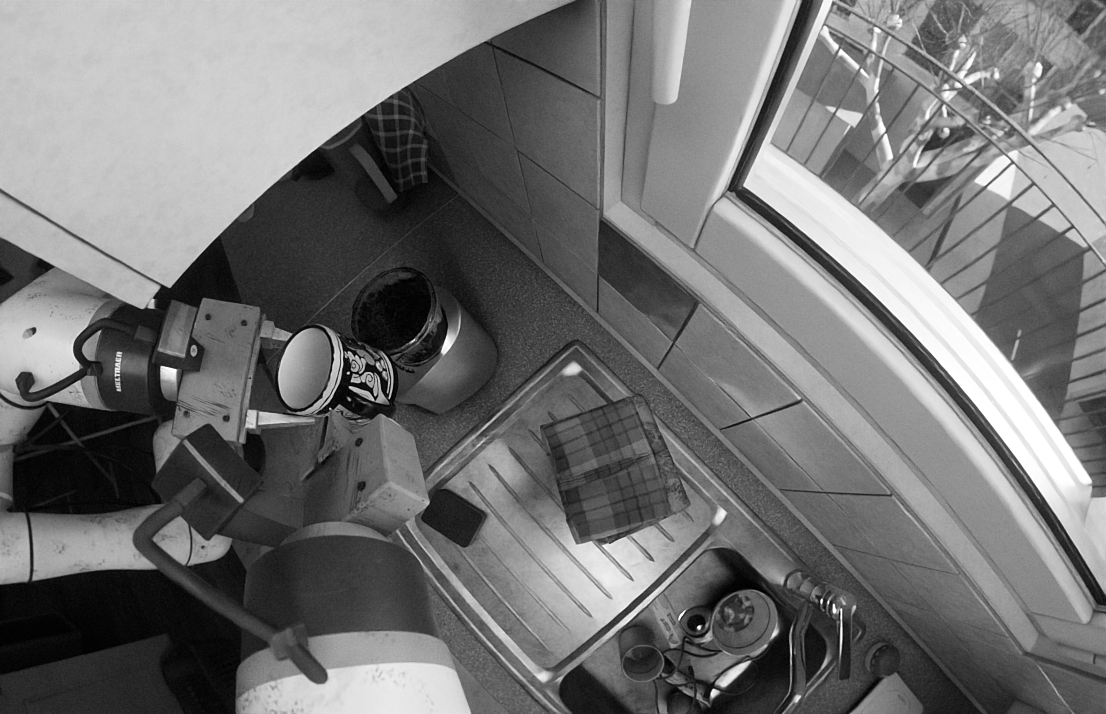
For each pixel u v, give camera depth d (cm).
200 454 12.6
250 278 81.3
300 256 81.7
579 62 25.3
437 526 57.3
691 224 32.2
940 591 31.0
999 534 20.2
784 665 53.5
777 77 18.3
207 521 12.9
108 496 150.6
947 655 37.7
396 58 14.9
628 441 61.3
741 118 20.3
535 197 52.3
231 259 84.4
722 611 63.8
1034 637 20.8
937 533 27.9
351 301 76.0
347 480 19.5
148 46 6.9
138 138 8.7
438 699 11.0
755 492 58.4
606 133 31.4
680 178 28.9
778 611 62.5
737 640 59.7
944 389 22.1
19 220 6.2
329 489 19.9
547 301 72.5
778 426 42.3
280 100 12.4
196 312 21.5
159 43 7.2
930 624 37.7
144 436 163.3
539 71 29.6
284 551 13.5
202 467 12.6
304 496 20.8
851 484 36.0
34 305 15.1
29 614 114.4
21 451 23.3
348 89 14.4
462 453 63.9
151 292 12.9
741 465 60.1
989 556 22.4
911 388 22.6
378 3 12.2
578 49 24.2
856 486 35.3
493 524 60.3
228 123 11.3
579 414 63.4
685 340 47.5
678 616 65.5
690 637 64.0
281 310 77.0
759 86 18.1
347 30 12.2
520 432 65.2
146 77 7.6
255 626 9.3
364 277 77.7
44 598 121.3
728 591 66.2
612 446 61.5
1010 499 18.5
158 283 13.2
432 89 50.4
